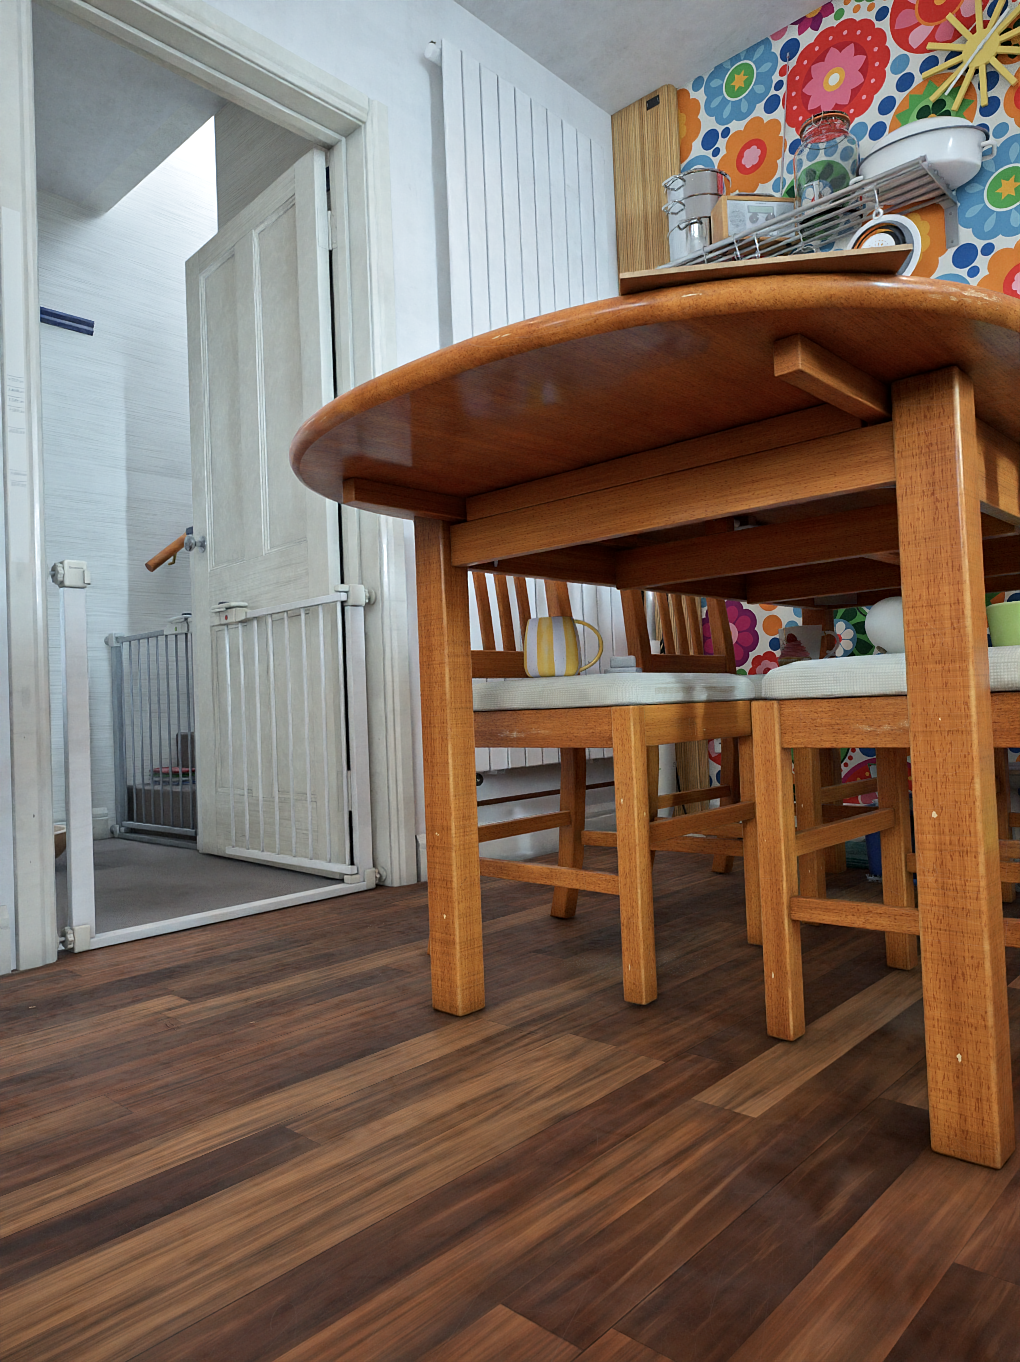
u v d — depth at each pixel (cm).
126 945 177.1
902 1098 96.8
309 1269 71.1
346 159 235.4
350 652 223.1
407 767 229.0
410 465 110.6
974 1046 82.5
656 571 153.2
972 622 82.8
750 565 141.5
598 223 288.1
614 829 289.7
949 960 83.8
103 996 144.5
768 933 114.9
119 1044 122.7
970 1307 63.7
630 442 104.6
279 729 256.6
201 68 206.7
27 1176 87.7
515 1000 134.3
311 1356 61.5
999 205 233.7
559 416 94.2
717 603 224.2
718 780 289.6
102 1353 62.6
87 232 351.1
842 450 91.9
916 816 85.8
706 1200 78.6
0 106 166.6
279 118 225.1
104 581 349.3
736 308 70.2
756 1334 61.8
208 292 285.7
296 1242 74.8
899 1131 89.5
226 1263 72.4
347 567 236.4
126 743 352.5
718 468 101.3
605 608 280.9
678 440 104.6
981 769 82.6
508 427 97.2
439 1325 64.0
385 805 226.7
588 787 275.8
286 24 215.6
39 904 164.8
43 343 337.3
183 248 379.9
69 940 171.0
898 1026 117.6
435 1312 65.4
